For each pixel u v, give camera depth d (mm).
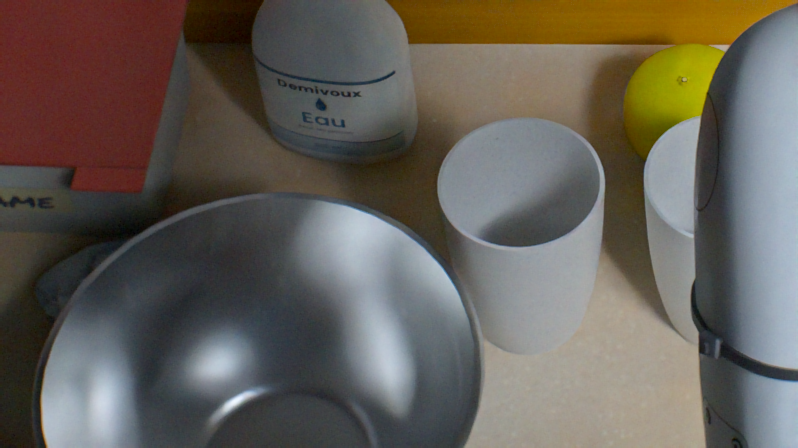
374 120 1117
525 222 1082
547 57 1197
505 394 1056
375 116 1115
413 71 1192
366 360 1045
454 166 1022
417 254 1007
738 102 551
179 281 1031
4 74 1093
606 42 1205
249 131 1166
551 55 1198
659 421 1045
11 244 1120
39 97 1083
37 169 1061
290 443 1036
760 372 554
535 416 1047
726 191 553
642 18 1189
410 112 1137
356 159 1143
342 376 1050
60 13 1120
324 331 1052
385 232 1015
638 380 1060
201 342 1044
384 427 1033
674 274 1016
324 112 1114
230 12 1192
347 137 1128
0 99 1082
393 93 1108
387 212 1129
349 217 1021
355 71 1087
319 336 1053
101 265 998
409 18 1193
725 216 554
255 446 1035
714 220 560
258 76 1119
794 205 539
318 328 1053
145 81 1089
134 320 1020
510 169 1054
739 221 549
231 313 1048
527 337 1045
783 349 550
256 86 1187
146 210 1103
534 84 1185
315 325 1053
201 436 1038
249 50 1204
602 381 1060
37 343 1080
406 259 1014
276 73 1100
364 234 1023
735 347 562
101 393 1002
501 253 980
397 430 1026
